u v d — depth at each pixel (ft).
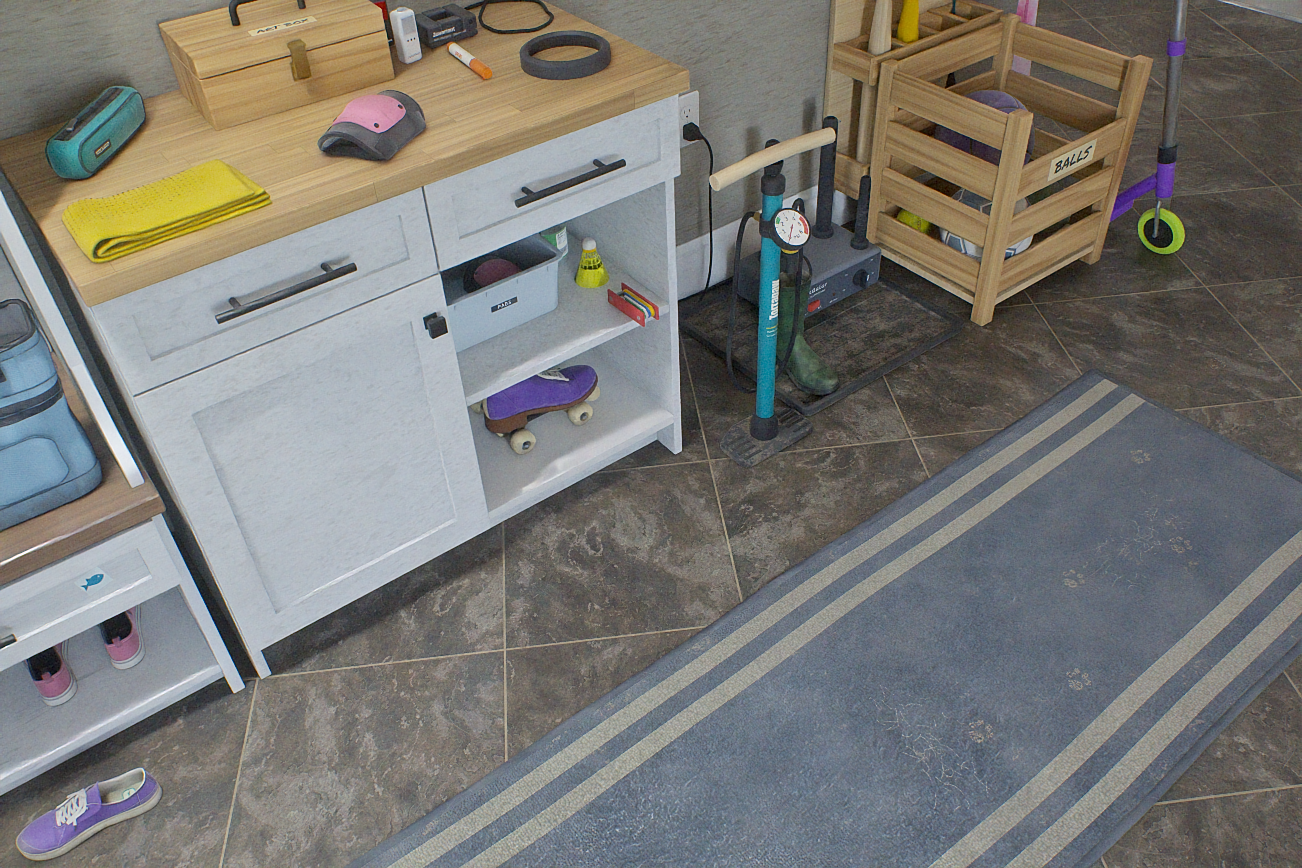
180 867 5.064
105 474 4.916
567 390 6.624
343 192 4.512
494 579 6.331
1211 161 9.712
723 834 5.044
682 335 8.081
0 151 4.961
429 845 5.073
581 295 6.400
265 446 5.047
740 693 5.634
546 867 4.965
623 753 5.399
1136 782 5.146
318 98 5.204
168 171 4.727
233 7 5.014
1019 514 6.510
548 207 5.299
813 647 5.834
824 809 5.118
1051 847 4.924
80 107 5.197
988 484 6.716
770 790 5.206
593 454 6.614
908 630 5.890
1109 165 8.016
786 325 7.423
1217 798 5.081
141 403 4.527
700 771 5.300
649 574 6.304
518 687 5.745
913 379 7.556
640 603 6.142
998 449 6.956
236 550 5.223
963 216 7.684
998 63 8.427
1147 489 6.620
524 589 6.262
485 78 5.307
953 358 7.715
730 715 5.534
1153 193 9.333
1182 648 5.718
